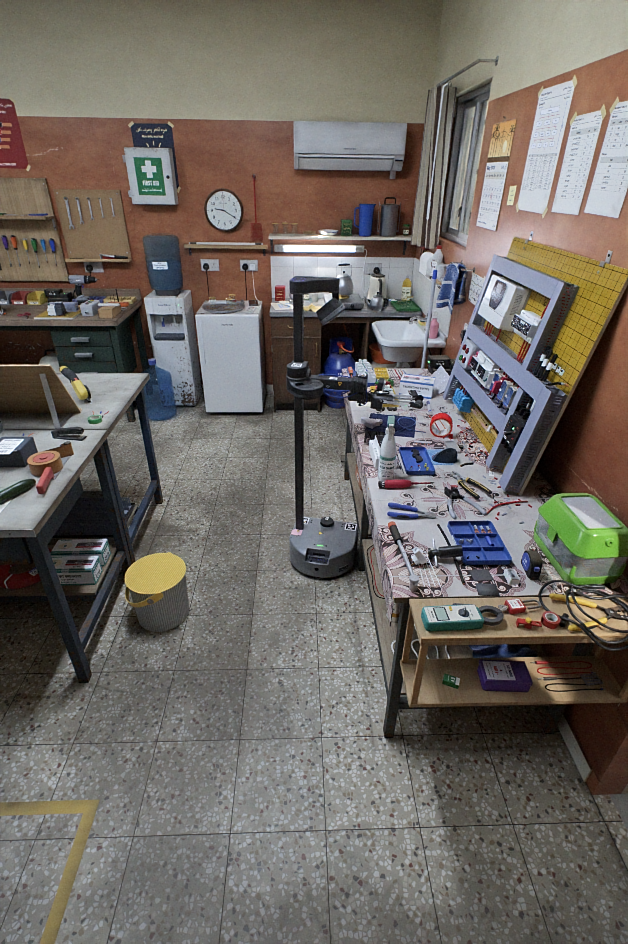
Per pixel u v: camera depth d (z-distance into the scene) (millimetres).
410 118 3597
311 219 3917
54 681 1998
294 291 1969
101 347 3740
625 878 1460
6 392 2120
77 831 1545
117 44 3331
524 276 1919
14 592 2152
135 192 3675
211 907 1390
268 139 3635
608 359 1552
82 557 2220
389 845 1524
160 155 3561
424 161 3228
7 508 1620
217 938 1334
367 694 1966
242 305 3980
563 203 1806
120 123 3556
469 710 1913
